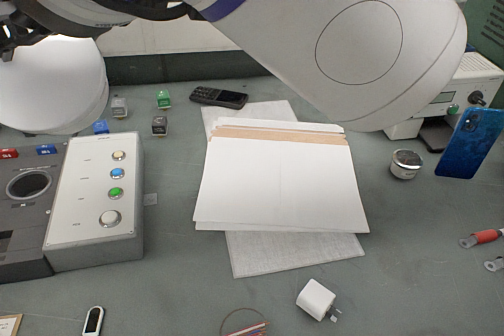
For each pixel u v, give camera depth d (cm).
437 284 55.8
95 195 57.2
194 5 17.4
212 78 96.9
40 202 57.1
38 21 25.7
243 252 57.8
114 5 17.9
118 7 18.0
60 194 56.9
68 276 53.1
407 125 78.6
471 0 89.3
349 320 50.8
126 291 52.0
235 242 59.0
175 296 51.9
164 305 50.8
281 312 51.1
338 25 16.6
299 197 66.4
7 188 58.4
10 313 48.7
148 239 58.6
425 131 81.6
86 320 47.9
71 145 65.5
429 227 64.0
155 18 18.2
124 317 49.2
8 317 48.0
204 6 17.0
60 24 25.2
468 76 73.6
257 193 66.5
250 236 60.1
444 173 73.1
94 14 21.2
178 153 74.3
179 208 63.7
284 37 17.2
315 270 56.3
